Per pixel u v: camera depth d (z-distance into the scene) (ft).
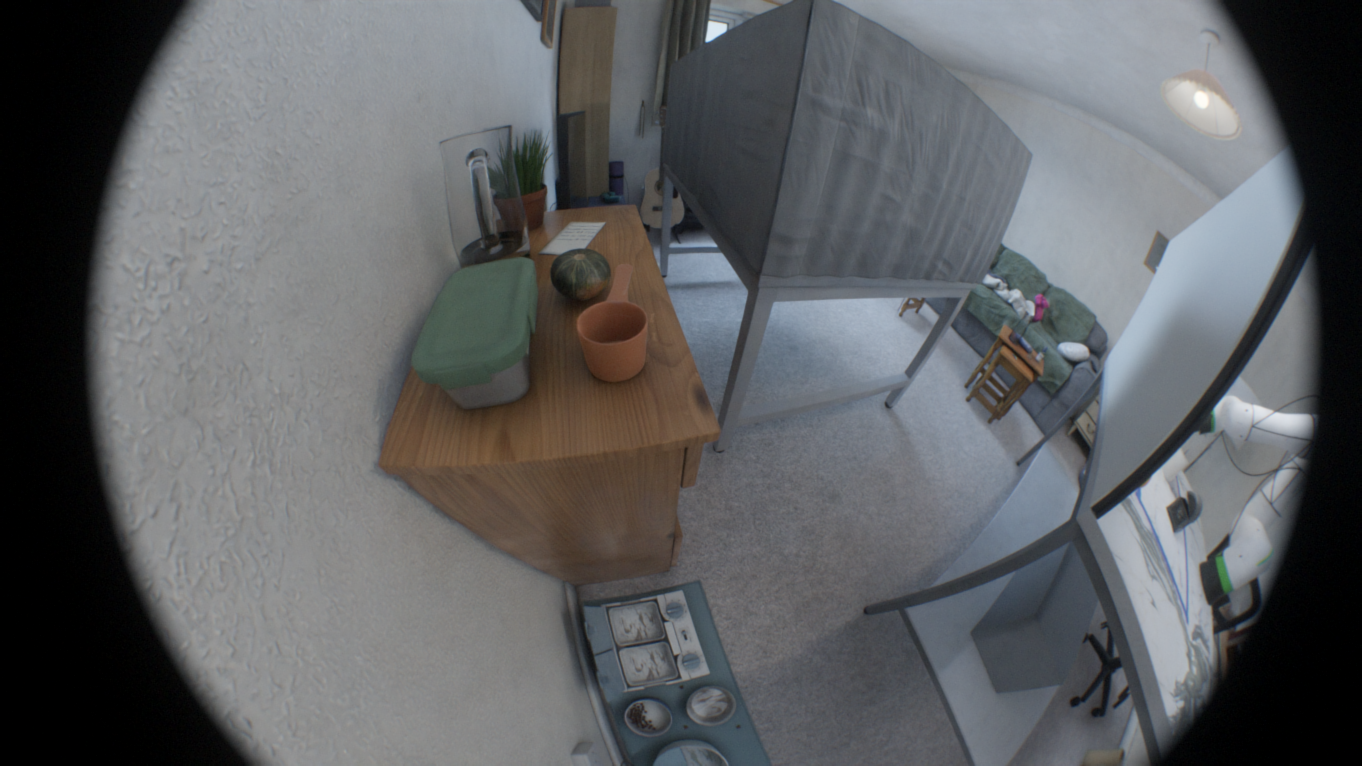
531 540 1.174
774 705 1.564
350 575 0.284
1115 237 2.747
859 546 2.924
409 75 0.570
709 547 2.897
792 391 4.729
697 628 2.213
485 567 1.064
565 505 0.973
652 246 8.021
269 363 0.209
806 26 1.053
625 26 5.154
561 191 2.112
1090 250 3.679
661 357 1.029
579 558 1.557
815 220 1.910
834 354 5.516
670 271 7.087
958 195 2.006
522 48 1.903
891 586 2.497
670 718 1.402
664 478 1.010
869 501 3.380
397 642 0.302
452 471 0.637
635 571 2.251
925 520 3.119
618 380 0.918
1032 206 5.282
